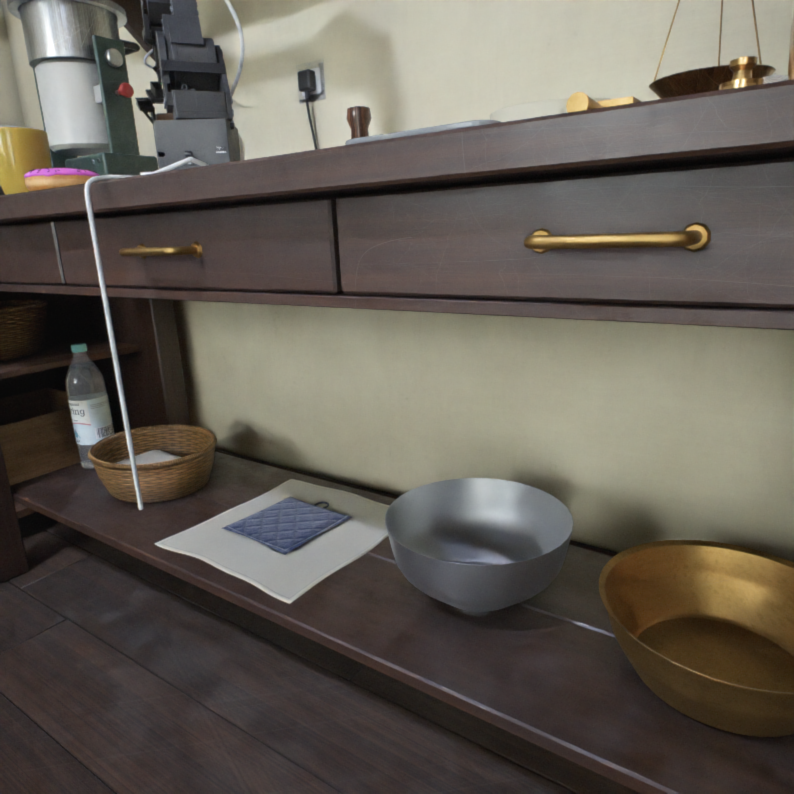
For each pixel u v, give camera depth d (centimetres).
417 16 111.4
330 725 94.7
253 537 111.0
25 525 160.4
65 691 104.3
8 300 196.3
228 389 169.9
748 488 98.7
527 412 118.3
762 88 33.9
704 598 85.2
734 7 84.5
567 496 117.8
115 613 125.6
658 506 108.0
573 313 47.0
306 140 132.9
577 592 92.3
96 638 117.9
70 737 94.6
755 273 39.5
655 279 43.1
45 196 80.0
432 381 129.4
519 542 99.5
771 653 77.2
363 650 81.6
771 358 92.4
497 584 78.6
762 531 99.1
